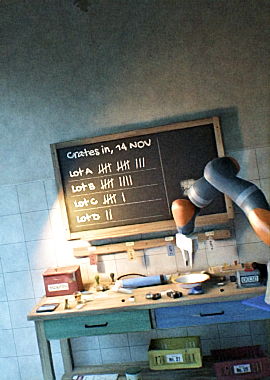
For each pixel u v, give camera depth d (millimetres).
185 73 3721
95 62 3830
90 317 3324
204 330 3803
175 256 3808
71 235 3905
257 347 3484
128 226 3825
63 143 3874
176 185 3752
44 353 3408
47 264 3985
